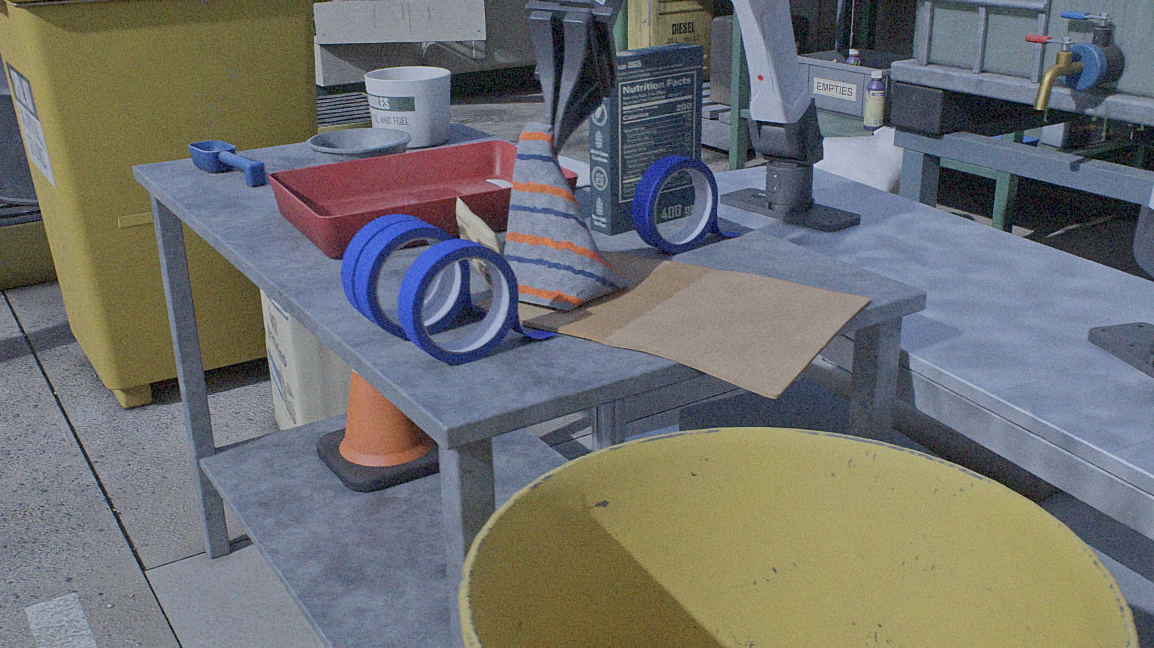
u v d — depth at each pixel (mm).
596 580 858
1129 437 937
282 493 1635
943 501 811
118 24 2021
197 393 1703
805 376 2404
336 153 1439
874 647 888
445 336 990
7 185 3127
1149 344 1091
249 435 2195
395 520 1562
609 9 1015
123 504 1961
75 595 1714
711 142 4270
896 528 844
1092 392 1018
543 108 5169
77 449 2153
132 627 1638
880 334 1078
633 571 876
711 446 860
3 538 1866
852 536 866
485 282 1119
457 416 844
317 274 1150
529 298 1027
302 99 2246
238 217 1347
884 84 3537
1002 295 1250
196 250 2236
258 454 1747
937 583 833
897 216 1537
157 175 1545
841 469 851
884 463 834
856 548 868
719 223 1291
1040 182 3777
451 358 925
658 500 864
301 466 1709
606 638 883
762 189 1678
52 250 2452
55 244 2374
